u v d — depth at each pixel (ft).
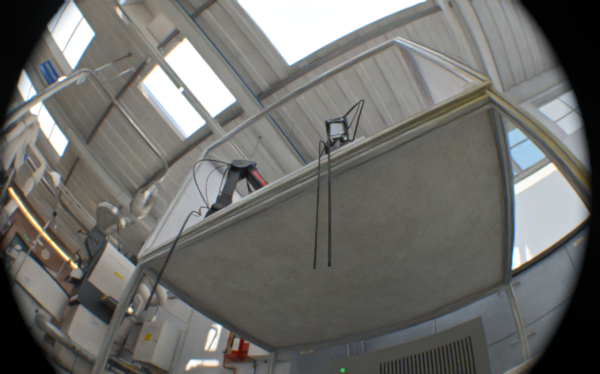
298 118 12.364
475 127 1.846
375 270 3.029
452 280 3.107
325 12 9.923
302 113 12.193
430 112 1.847
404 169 2.184
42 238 20.180
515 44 7.992
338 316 3.794
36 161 6.589
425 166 2.141
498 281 3.135
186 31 8.996
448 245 2.697
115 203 17.176
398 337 4.269
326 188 2.383
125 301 2.899
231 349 8.762
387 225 2.583
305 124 12.517
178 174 14.974
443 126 1.788
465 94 1.700
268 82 11.404
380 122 12.028
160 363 9.199
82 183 16.226
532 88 8.329
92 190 16.690
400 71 10.393
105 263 7.288
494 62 8.999
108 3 8.505
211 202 5.567
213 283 3.534
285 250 2.931
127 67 10.895
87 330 5.652
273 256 3.014
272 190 2.451
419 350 1.701
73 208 18.460
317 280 3.228
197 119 13.755
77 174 15.880
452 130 1.904
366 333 4.088
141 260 3.405
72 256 23.418
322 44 10.908
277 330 4.302
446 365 1.450
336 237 2.739
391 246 2.761
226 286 3.537
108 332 2.422
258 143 13.223
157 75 12.214
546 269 2.997
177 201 4.551
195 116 13.650
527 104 8.079
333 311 3.700
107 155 14.421
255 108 11.041
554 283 2.683
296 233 2.754
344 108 11.831
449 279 3.094
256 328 4.341
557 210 5.134
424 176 2.201
